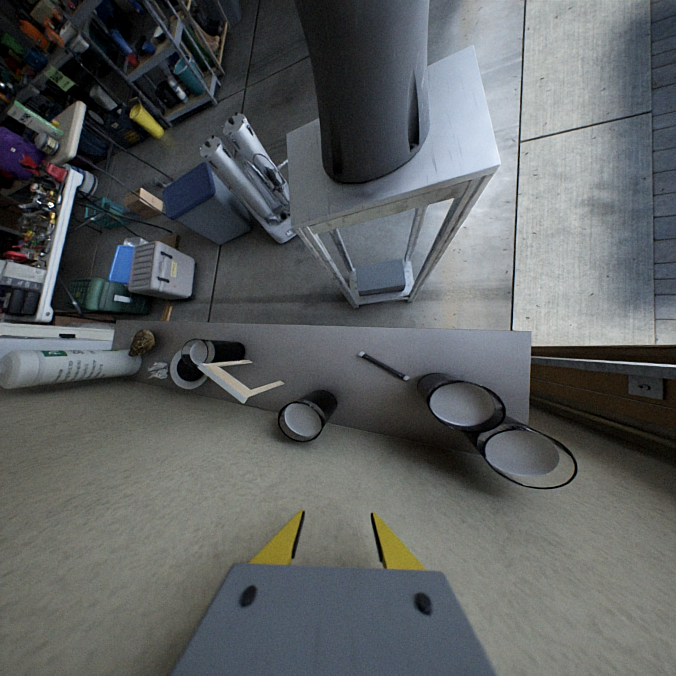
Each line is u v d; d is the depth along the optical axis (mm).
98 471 191
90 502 157
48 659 82
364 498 178
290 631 61
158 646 87
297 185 421
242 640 58
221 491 176
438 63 344
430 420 288
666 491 214
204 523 145
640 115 941
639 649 95
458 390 210
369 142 305
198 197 1320
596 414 401
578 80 1039
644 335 859
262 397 392
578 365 362
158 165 2361
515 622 102
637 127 940
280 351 389
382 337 324
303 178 418
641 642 97
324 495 179
